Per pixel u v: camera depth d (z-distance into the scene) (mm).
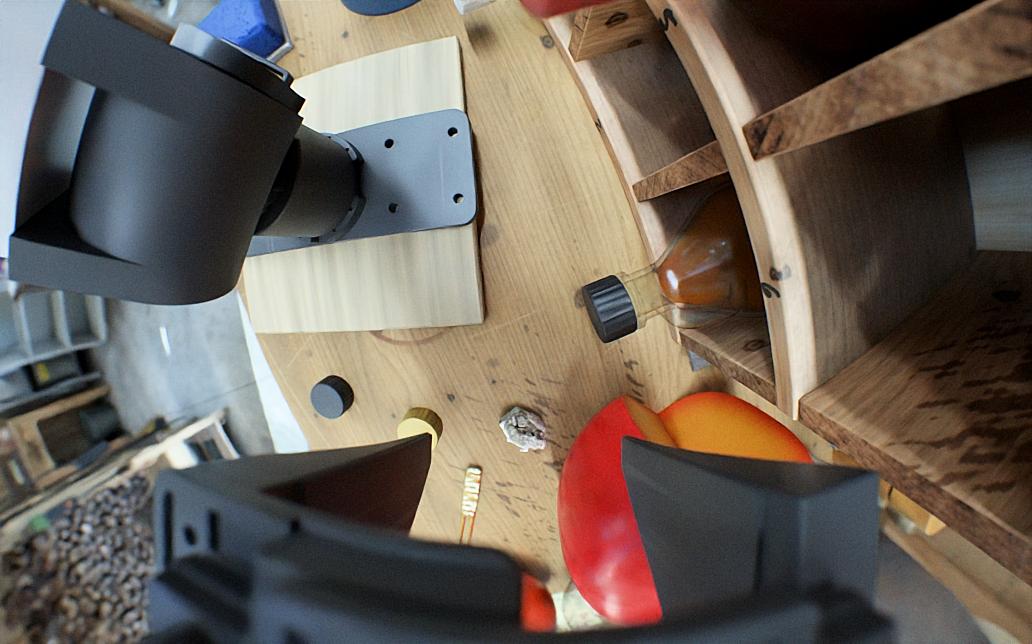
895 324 72
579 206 185
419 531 225
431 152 163
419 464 89
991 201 50
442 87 167
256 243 177
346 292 186
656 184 138
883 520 196
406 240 180
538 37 173
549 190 185
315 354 210
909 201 66
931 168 62
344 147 157
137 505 1232
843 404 64
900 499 109
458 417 207
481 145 185
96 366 1431
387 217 169
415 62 166
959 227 63
